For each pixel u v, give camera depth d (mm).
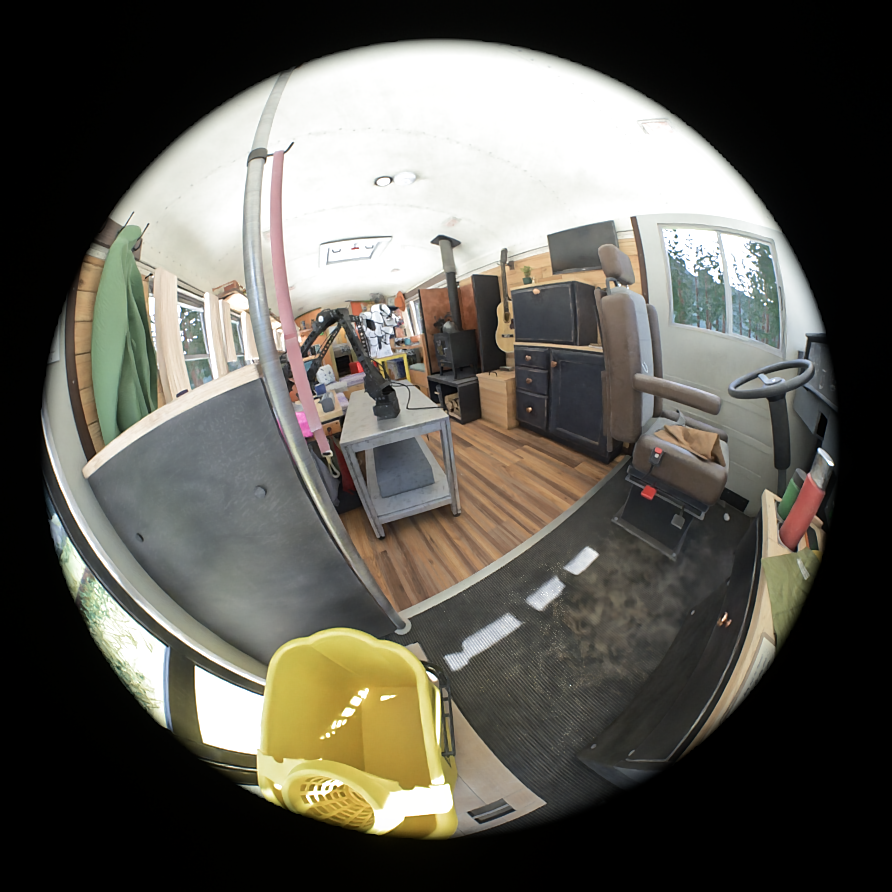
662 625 413
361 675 399
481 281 1819
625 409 711
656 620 443
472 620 679
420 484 1199
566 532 954
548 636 562
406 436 925
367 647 341
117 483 150
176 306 452
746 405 505
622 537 831
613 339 661
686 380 844
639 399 659
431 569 910
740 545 246
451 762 185
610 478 1207
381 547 1048
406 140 491
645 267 787
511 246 1572
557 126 288
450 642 612
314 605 466
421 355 4015
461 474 1519
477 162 695
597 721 228
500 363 2218
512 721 323
